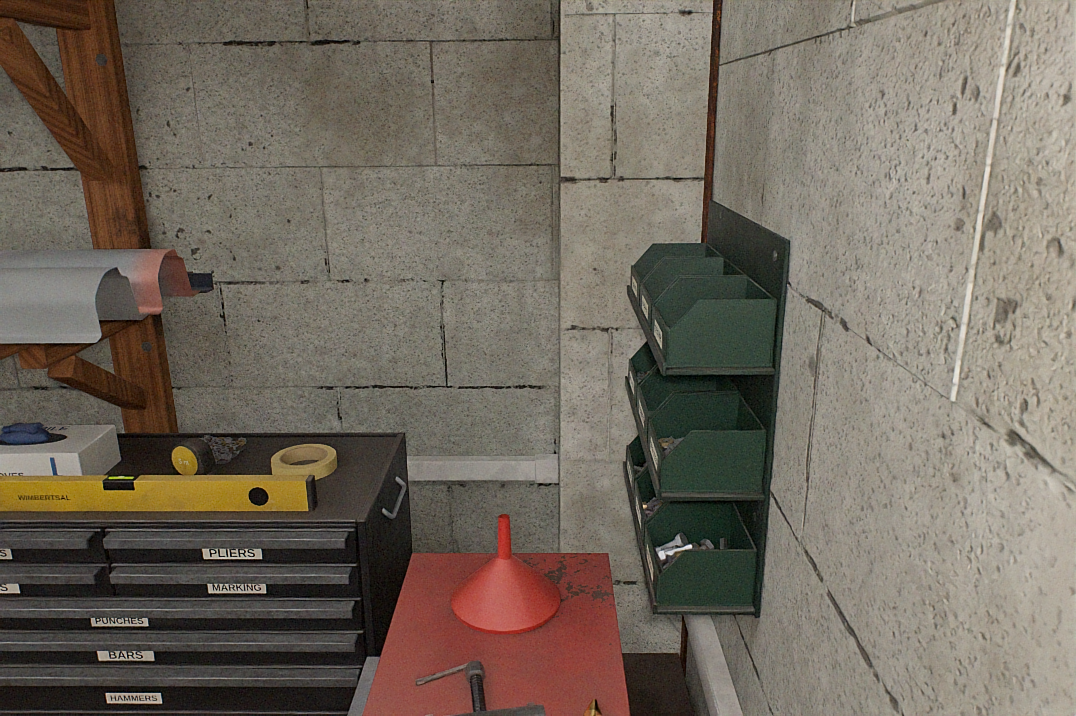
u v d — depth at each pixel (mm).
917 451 508
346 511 1237
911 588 517
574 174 1165
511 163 1527
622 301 1217
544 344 1630
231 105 1504
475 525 1753
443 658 916
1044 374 378
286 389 1668
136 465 1409
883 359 559
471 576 1022
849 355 623
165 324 1632
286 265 1592
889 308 547
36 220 1574
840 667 645
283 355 1647
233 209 1561
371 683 907
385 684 875
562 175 1163
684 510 980
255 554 1211
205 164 1537
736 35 990
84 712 1305
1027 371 392
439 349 1637
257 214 1563
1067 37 360
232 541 1179
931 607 490
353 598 1233
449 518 1749
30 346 1254
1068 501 361
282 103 1502
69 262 1265
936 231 480
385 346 1638
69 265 1262
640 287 1027
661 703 1265
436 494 1733
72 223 1574
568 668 897
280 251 1584
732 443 832
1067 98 360
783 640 802
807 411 722
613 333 1232
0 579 1204
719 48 1088
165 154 1534
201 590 1232
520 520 1747
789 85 775
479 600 977
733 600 886
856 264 606
